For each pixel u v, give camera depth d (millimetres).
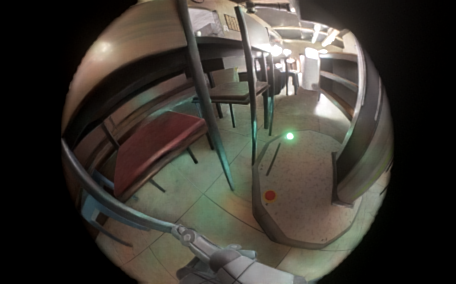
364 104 80
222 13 939
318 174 276
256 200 286
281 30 2672
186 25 104
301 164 333
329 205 177
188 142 274
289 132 482
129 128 597
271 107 702
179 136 266
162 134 297
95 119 232
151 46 90
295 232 169
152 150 240
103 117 337
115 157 516
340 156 233
